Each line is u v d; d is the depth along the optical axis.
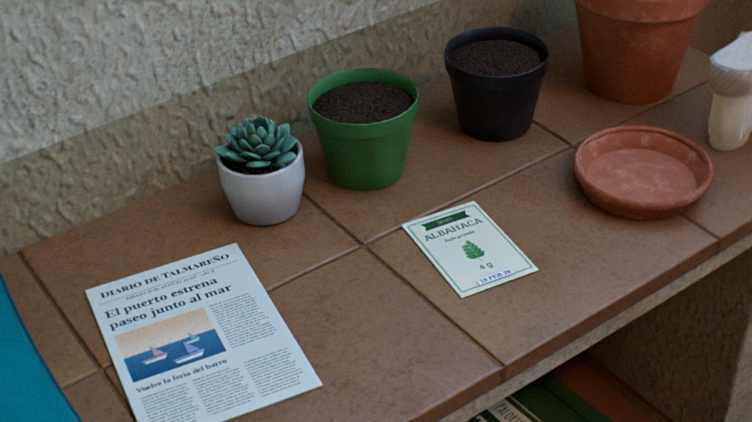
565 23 1.363
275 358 0.906
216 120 1.114
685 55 1.292
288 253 1.021
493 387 0.897
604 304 0.945
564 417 1.374
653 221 1.035
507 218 1.050
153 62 1.035
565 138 1.157
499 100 1.112
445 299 0.960
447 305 0.954
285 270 1.002
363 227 1.048
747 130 1.119
